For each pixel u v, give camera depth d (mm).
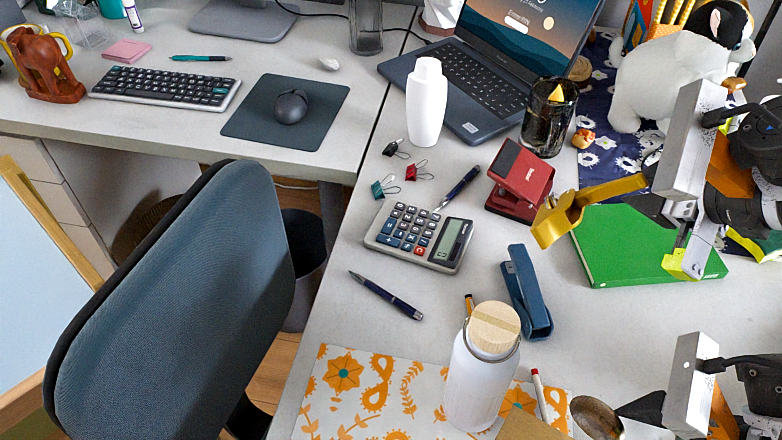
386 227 847
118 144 1027
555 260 831
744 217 459
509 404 673
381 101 1102
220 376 763
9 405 681
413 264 820
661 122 1023
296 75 1160
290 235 1571
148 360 585
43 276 827
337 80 1150
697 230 485
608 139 1031
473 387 554
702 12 900
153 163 1567
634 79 988
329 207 1101
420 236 842
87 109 1066
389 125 1049
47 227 850
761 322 762
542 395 672
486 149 1006
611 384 695
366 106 1089
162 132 1022
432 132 978
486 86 1117
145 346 573
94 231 1360
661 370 709
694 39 903
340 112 1074
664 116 996
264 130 1027
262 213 750
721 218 481
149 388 601
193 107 1063
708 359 457
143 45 1213
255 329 835
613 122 1048
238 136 1014
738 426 511
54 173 1197
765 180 420
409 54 1197
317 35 1275
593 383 695
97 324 516
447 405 634
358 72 1172
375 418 658
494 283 799
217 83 1106
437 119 957
